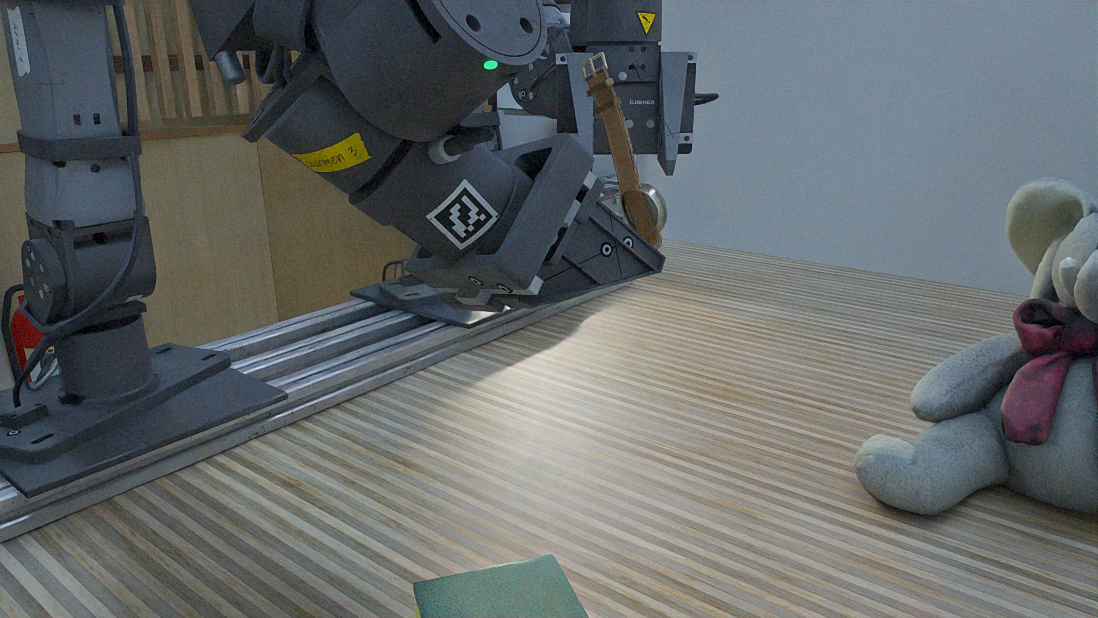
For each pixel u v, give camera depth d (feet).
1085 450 1.565
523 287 1.106
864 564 1.509
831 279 3.415
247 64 7.240
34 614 1.381
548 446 1.972
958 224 3.263
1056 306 1.708
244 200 7.472
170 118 6.675
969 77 3.098
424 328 2.529
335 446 1.977
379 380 2.316
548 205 1.115
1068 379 1.625
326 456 1.927
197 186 7.079
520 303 1.191
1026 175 3.064
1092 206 1.703
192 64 6.728
